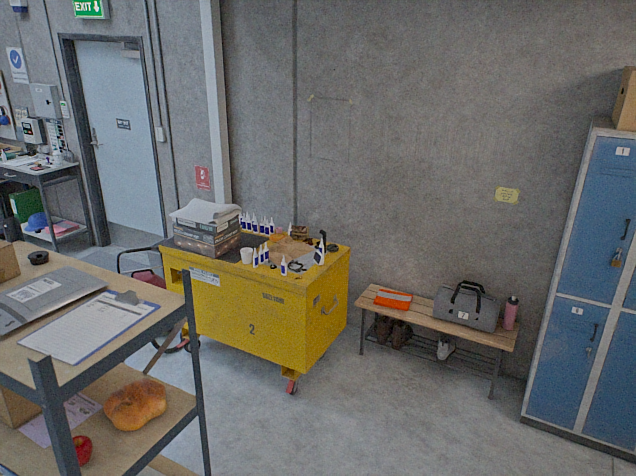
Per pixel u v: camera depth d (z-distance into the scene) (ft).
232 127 12.207
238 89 11.707
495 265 10.208
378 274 11.699
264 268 9.415
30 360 3.618
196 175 13.386
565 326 8.448
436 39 9.161
